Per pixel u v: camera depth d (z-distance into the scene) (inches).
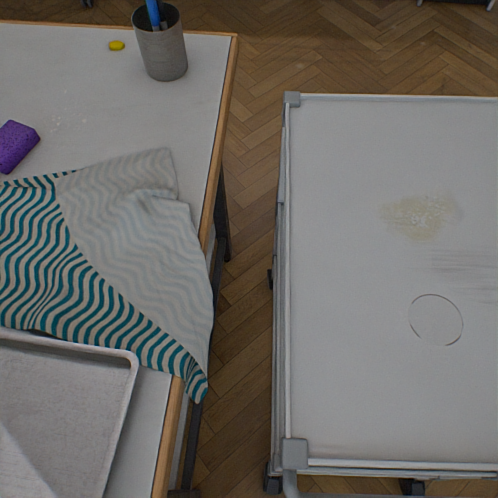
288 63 81.87
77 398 20.64
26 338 20.86
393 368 21.41
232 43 33.14
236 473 48.97
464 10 89.87
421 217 25.66
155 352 21.63
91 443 19.70
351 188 26.67
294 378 21.14
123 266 23.91
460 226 25.37
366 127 29.08
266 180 68.76
